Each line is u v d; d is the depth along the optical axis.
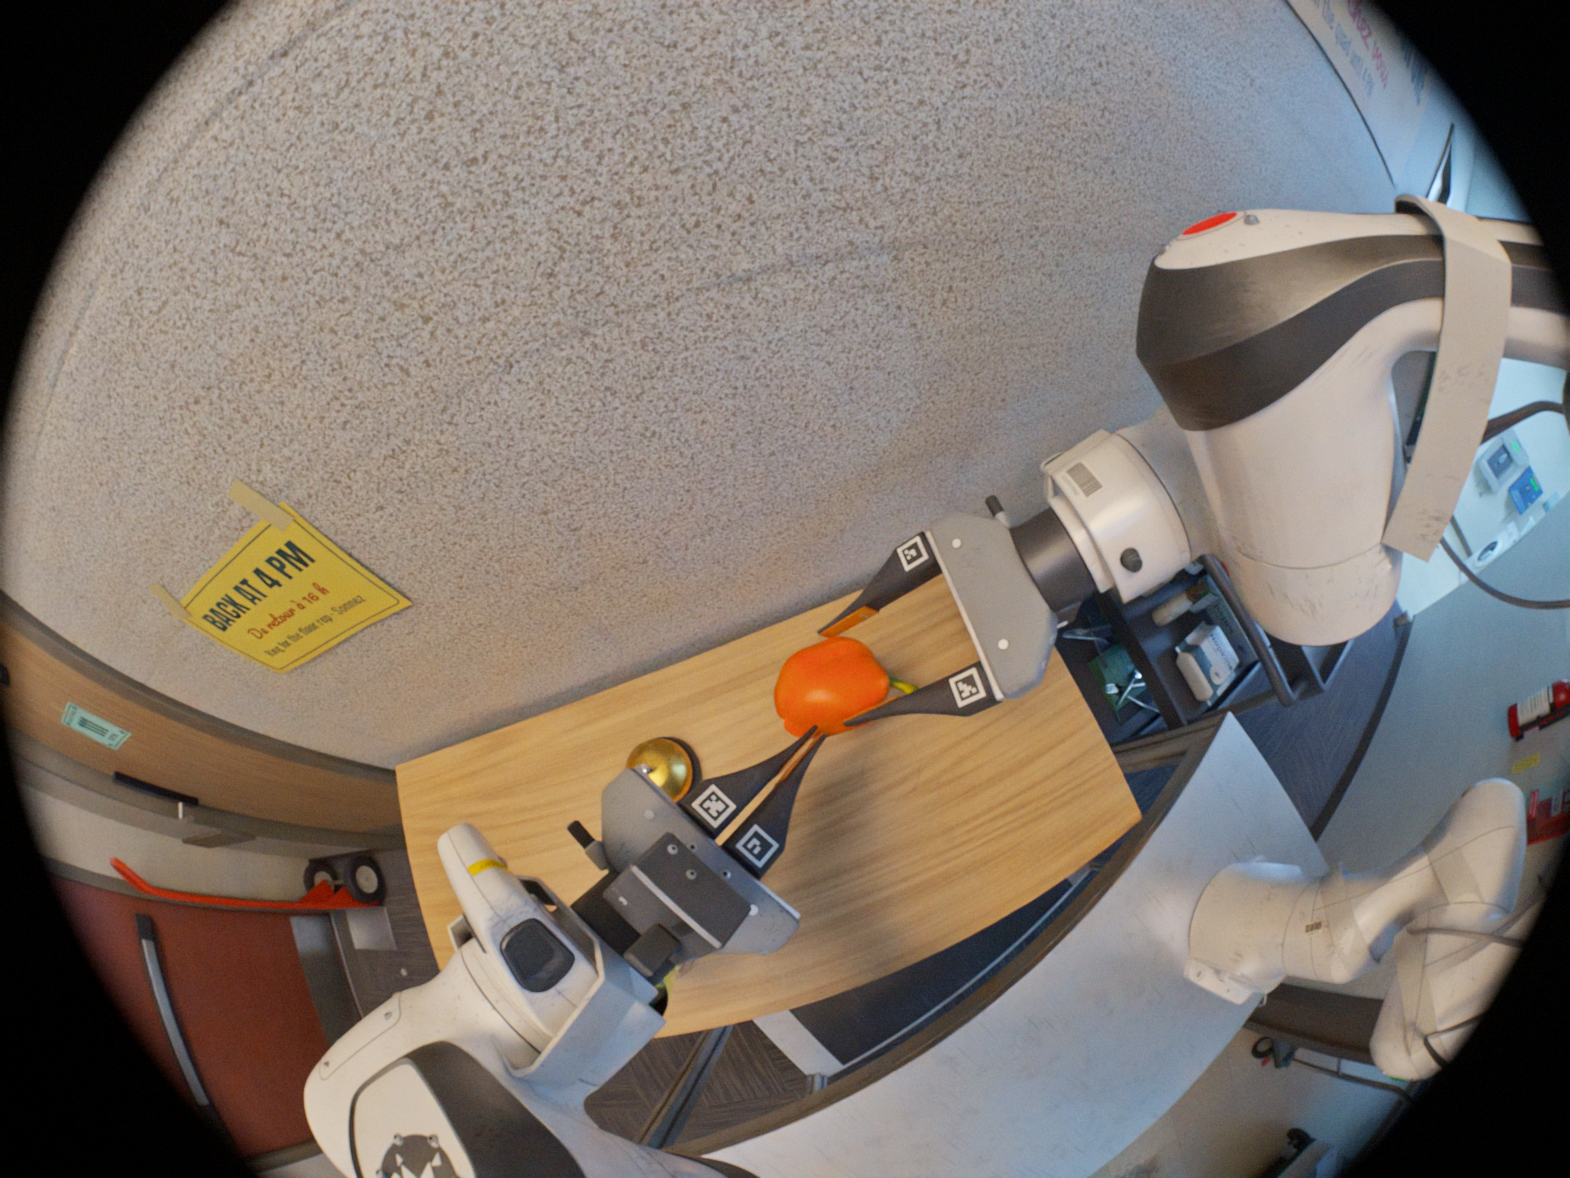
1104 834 0.388
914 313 0.254
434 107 0.067
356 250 0.093
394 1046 0.056
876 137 0.147
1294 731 1.077
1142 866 0.342
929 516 0.500
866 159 0.157
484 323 0.157
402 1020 0.068
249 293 0.068
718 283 0.195
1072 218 0.211
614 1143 0.056
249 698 0.230
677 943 0.121
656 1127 0.286
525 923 0.101
